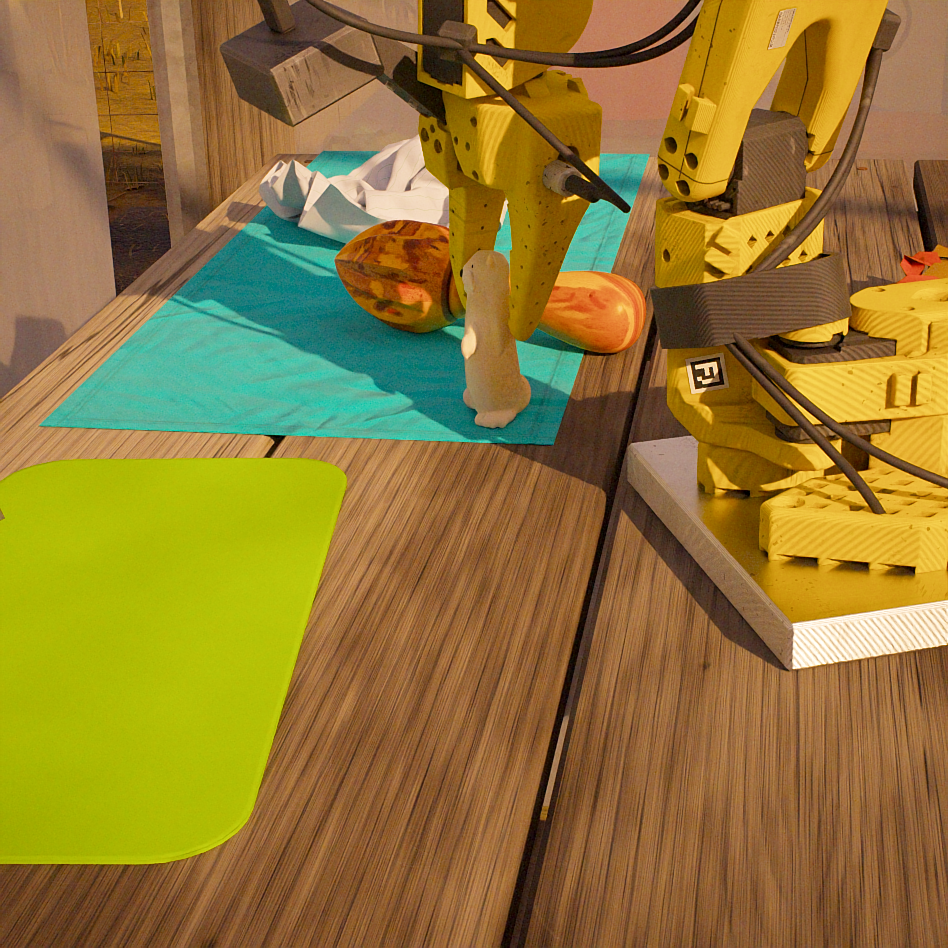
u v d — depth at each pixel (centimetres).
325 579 61.1
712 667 54.9
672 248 58.9
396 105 170.0
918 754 50.1
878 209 101.9
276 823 47.9
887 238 96.5
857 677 54.1
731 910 44.0
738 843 46.5
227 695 53.9
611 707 52.9
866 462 62.6
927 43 125.2
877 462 59.9
